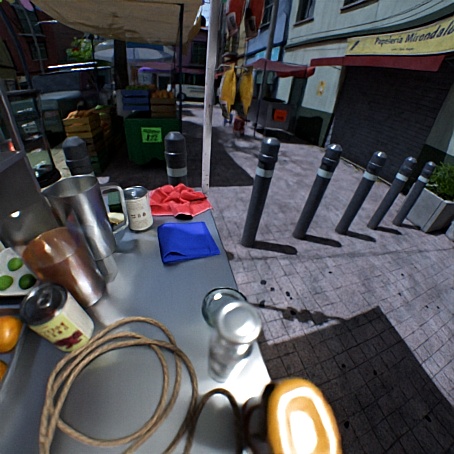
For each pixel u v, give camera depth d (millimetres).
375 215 2031
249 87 483
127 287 393
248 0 367
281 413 113
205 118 582
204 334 334
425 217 2172
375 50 3145
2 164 249
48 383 220
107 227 425
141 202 492
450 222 2333
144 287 399
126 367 273
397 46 2681
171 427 217
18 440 169
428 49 2238
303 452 94
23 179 329
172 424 220
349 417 719
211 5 386
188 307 374
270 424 109
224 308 182
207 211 659
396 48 2713
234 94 490
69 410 205
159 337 321
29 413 189
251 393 264
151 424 211
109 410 219
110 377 257
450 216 2180
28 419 184
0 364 215
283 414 113
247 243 1630
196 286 416
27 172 324
